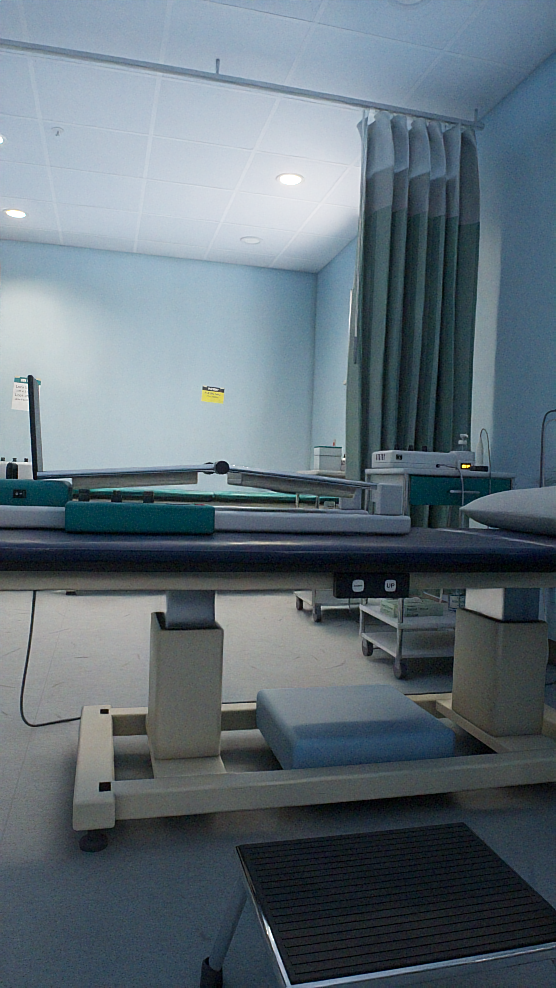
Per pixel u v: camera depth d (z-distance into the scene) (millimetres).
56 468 5925
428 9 2764
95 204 4961
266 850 931
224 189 4635
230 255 6023
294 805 1443
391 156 3290
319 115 3641
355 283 3425
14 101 3575
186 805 1385
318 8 2789
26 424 5852
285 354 6398
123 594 4292
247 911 1158
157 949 1051
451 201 3399
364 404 3433
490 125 3513
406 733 1578
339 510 1873
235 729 1878
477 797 1627
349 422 3426
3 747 1818
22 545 1212
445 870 896
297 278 6403
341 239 5524
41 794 1558
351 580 1388
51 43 3070
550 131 3018
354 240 5478
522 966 1035
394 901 824
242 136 3900
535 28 2846
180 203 4902
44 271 5846
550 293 3005
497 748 1699
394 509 1631
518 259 3250
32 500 1463
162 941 1071
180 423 6178
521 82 3242
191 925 1114
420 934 760
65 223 5357
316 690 1879
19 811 1473
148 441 6113
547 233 3032
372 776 1485
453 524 3494
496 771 1561
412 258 3391
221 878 1255
